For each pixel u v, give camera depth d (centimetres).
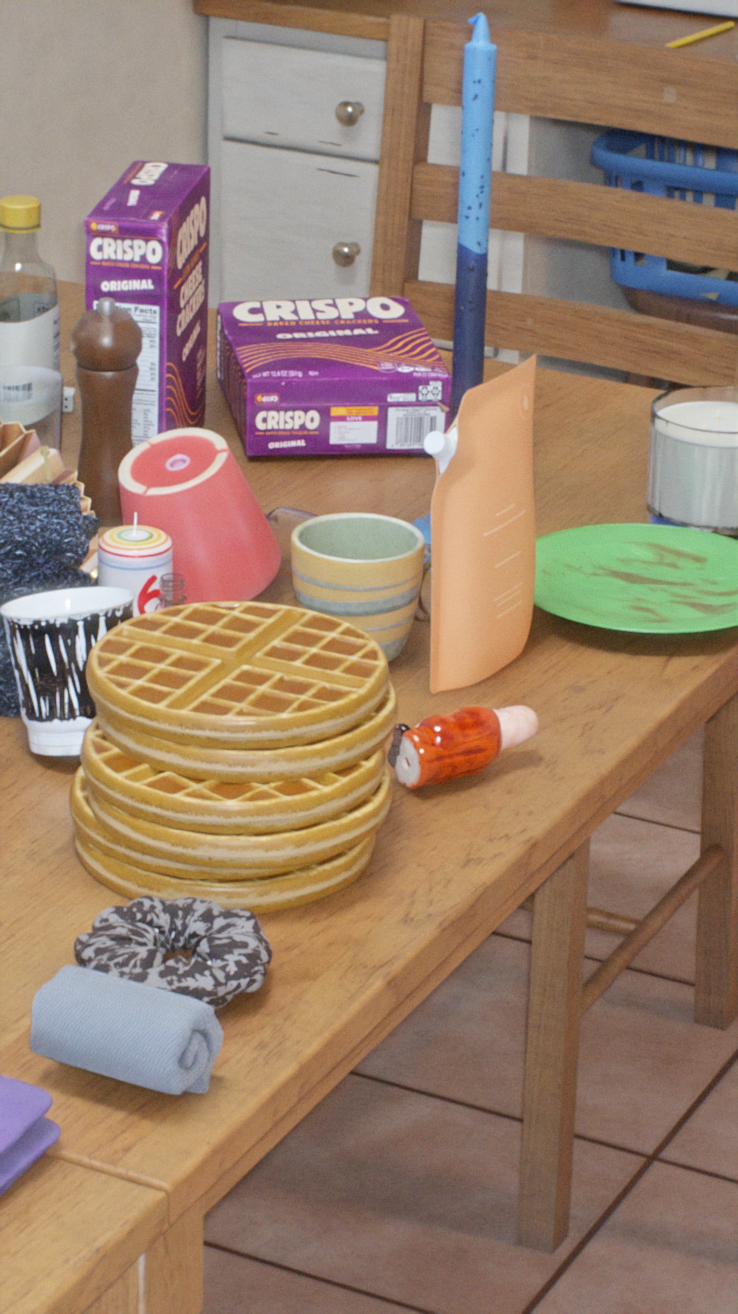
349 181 409.4
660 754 239.3
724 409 252.0
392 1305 288.8
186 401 256.7
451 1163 309.6
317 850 191.4
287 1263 294.2
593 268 425.6
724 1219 302.3
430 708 220.1
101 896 195.1
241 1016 182.9
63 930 191.2
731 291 398.7
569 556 240.9
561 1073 289.6
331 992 185.5
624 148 408.2
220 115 416.6
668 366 310.0
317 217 413.2
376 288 319.9
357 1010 184.3
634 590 237.2
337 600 221.3
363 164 408.2
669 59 302.9
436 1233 299.0
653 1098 321.0
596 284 427.6
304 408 259.3
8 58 374.7
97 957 183.1
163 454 231.8
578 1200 304.5
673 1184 307.3
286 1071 177.8
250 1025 182.0
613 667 226.9
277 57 408.0
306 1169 308.0
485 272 237.1
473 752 208.2
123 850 194.2
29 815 204.4
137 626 203.3
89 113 392.8
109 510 247.2
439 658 221.5
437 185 315.2
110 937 184.3
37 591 214.4
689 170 393.3
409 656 227.7
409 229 317.4
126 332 242.7
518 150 399.8
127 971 182.0
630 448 266.0
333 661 199.4
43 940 190.1
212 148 418.8
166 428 251.5
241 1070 177.7
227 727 191.3
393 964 188.6
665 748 240.0
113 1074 173.1
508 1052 328.1
